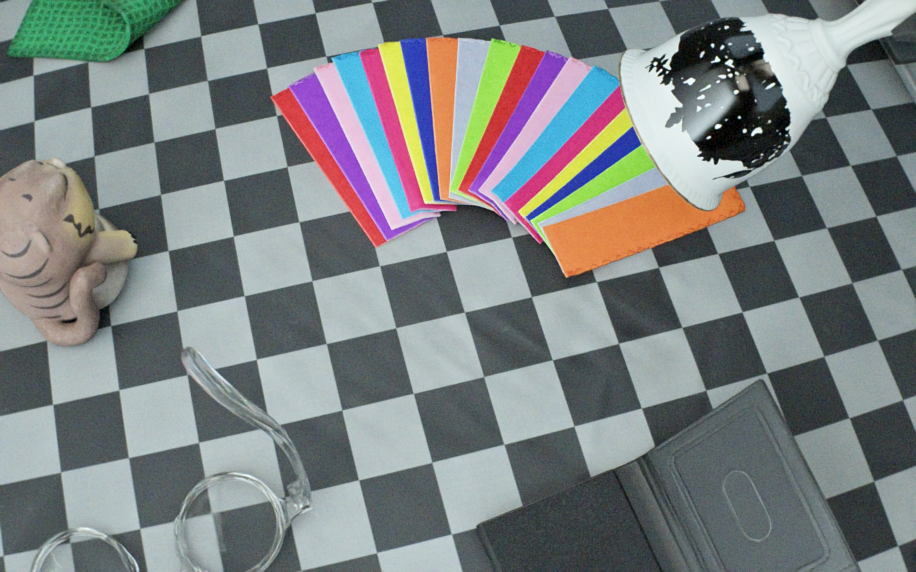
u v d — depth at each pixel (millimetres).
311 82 496
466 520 402
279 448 412
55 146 475
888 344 449
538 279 455
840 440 426
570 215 462
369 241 459
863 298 460
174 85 495
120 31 507
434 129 482
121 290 441
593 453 418
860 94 519
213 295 442
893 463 422
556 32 524
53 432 408
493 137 482
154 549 388
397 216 460
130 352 427
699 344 444
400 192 464
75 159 472
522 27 524
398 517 401
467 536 399
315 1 526
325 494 404
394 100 490
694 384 435
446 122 486
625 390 432
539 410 426
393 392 426
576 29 526
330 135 482
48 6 515
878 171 496
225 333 434
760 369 440
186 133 482
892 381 440
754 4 545
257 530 395
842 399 435
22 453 402
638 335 445
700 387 435
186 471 404
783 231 475
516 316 446
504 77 504
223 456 409
